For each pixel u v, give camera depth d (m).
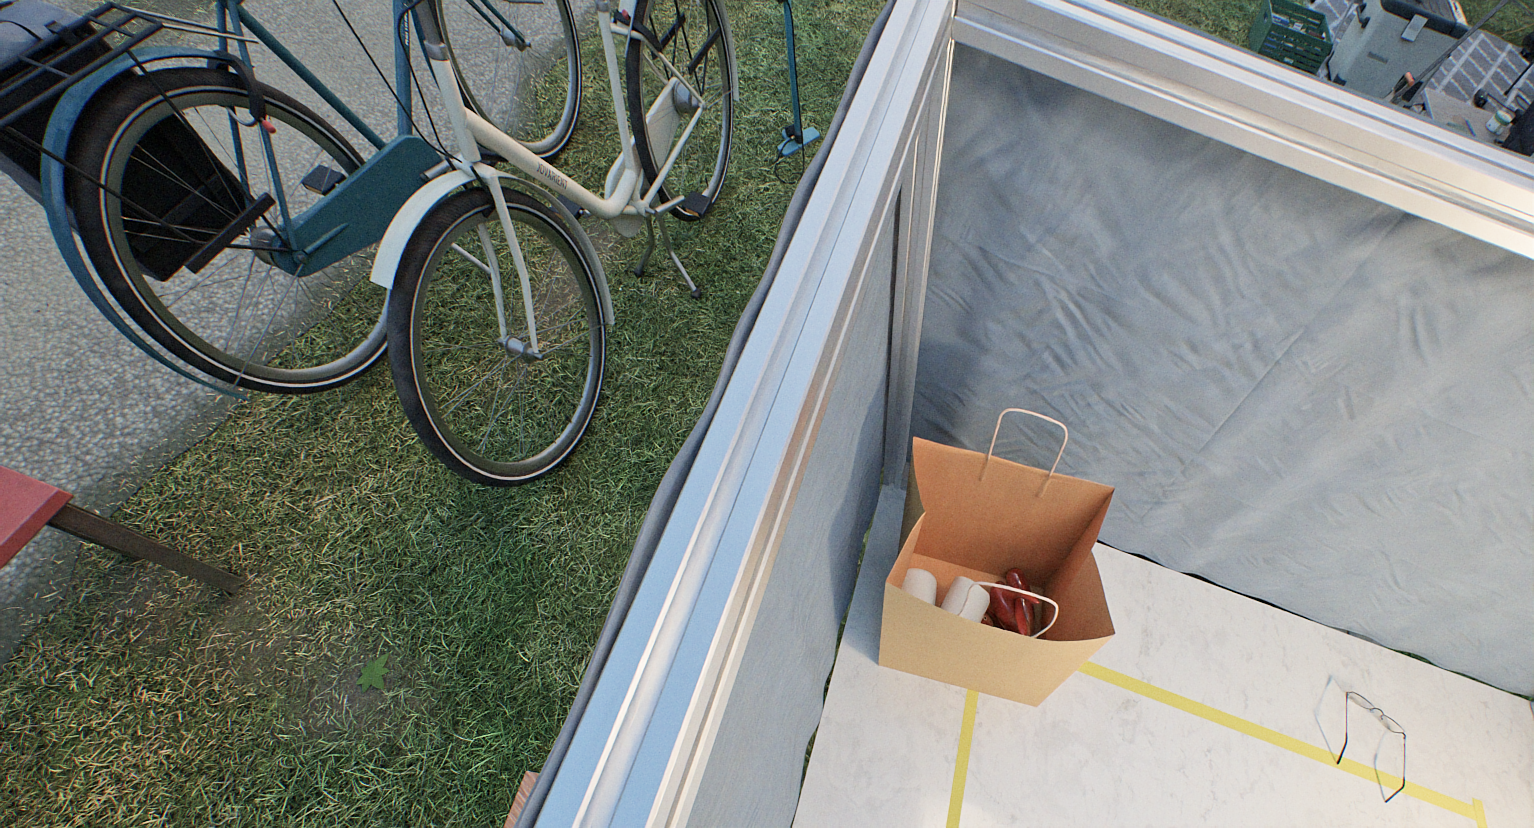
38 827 1.235
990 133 0.548
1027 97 0.512
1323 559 0.923
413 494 1.652
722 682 0.220
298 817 1.316
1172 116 0.454
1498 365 0.587
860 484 0.795
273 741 1.366
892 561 0.983
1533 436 0.639
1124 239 0.593
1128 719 0.938
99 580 1.441
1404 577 0.896
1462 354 0.587
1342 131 0.430
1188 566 1.045
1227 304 0.618
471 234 2.054
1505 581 0.846
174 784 1.304
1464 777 0.993
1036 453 0.914
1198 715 0.960
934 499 0.826
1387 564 0.885
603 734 0.184
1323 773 0.954
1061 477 0.722
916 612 0.658
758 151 2.462
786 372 0.252
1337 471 0.767
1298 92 0.429
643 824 0.176
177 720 1.352
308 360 1.764
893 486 1.042
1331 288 0.570
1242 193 0.524
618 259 2.098
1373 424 0.687
